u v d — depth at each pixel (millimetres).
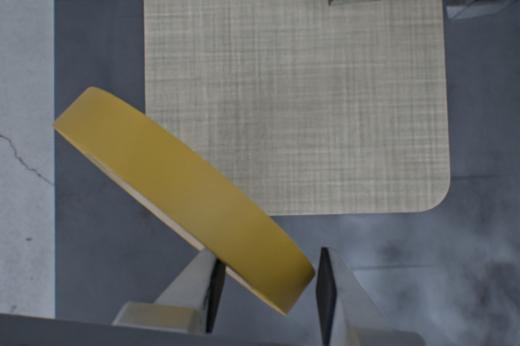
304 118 261
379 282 259
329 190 258
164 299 118
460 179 261
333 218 262
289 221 262
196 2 266
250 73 263
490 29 265
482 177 261
